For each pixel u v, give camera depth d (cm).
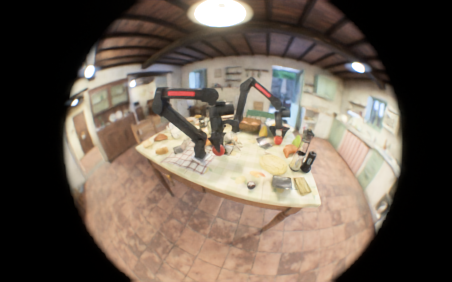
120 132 141.0
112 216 36.9
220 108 39.7
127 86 134.4
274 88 721.2
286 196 32.4
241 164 49.7
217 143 41.4
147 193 93.0
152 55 140.6
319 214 70.6
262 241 60.9
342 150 159.4
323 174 127.0
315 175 128.2
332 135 214.1
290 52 167.3
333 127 209.9
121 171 109.7
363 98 86.0
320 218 65.6
